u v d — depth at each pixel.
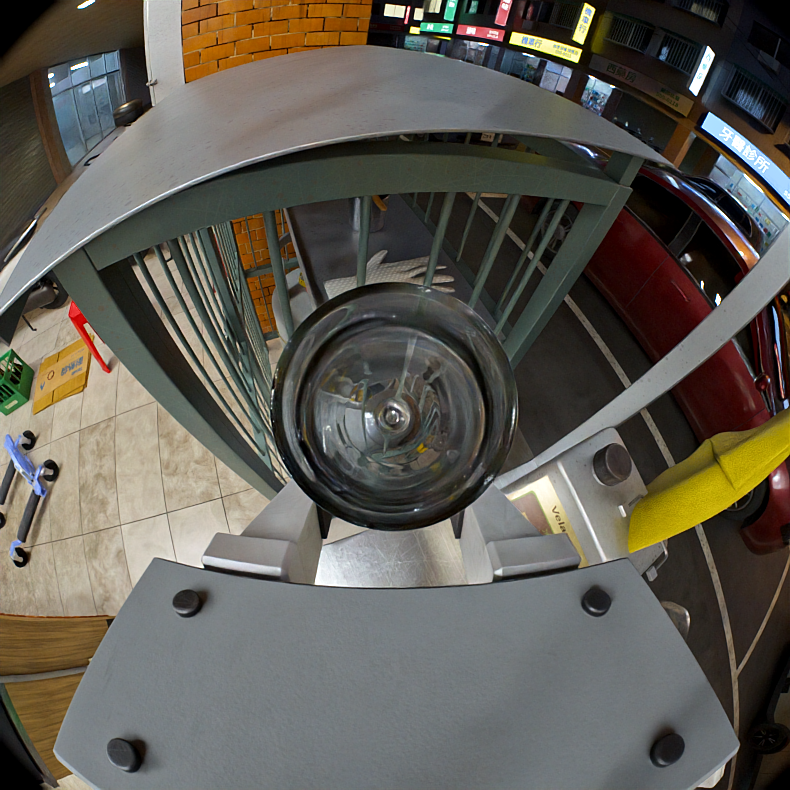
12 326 0.092
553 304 0.401
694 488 0.189
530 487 0.316
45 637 0.371
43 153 1.927
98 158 0.169
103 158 0.162
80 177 0.148
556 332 2.286
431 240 0.604
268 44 0.498
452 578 0.415
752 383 1.322
